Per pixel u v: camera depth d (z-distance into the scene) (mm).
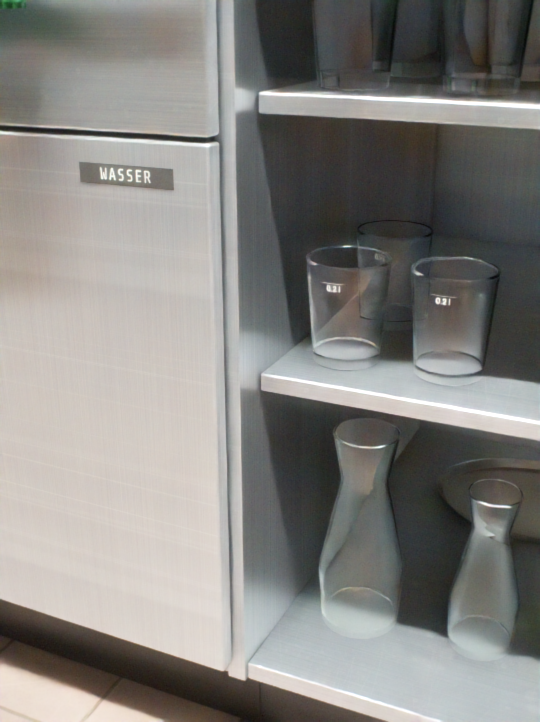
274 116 736
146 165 697
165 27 652
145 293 737
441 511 1116
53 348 799
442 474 1175
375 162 978
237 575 826
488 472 1195
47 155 732
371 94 681
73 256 755
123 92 684
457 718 795
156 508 811
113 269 743
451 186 1196
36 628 1050
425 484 1177
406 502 1136
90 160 717
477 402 728
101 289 755
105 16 669
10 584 932
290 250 807
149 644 875
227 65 664
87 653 1027
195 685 971
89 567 873
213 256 703
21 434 851
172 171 689
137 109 684
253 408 787
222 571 807
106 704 978
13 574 924
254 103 701
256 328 767
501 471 1197
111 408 794
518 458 1241
